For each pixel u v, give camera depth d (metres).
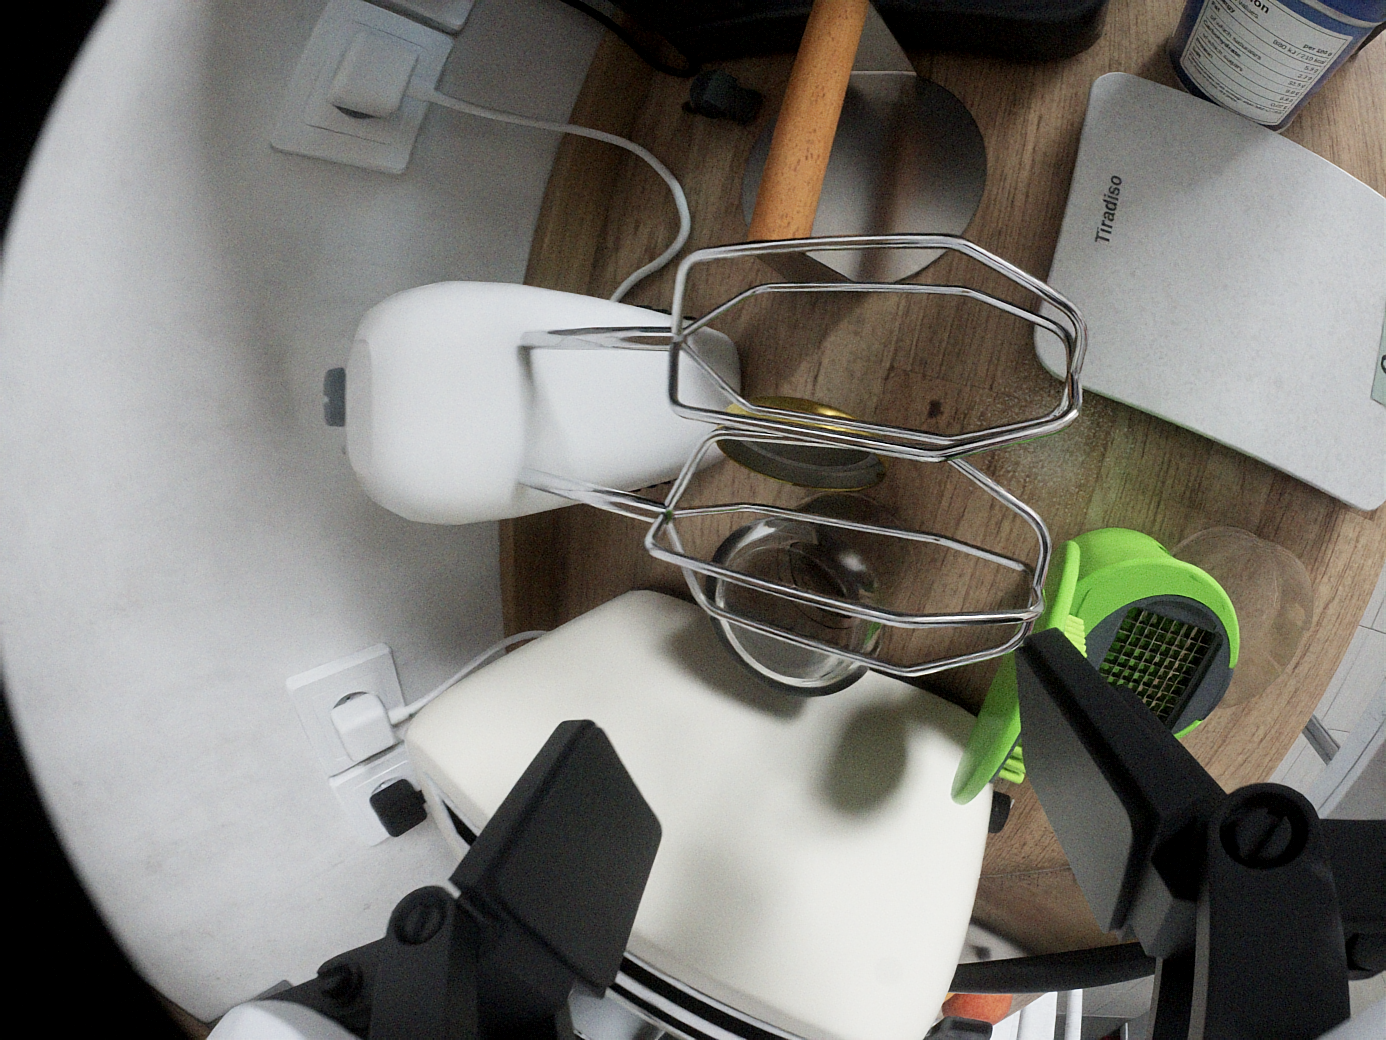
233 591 0.110
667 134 0.264
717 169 0.255
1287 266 0.148
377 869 0.176
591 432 0.154
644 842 0.066
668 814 0.130
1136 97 0.160
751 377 0.263
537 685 0.173
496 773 0.123
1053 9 0.142
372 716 0.178
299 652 0.150
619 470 0.174
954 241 0.066
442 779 0.119
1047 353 0.195
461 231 0.208
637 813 0.068
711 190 0.258
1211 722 0.196
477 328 0.107
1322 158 0.127
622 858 0.058
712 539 0.285
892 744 0.189
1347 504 0.149
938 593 0.243
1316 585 0.170
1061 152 0.193
